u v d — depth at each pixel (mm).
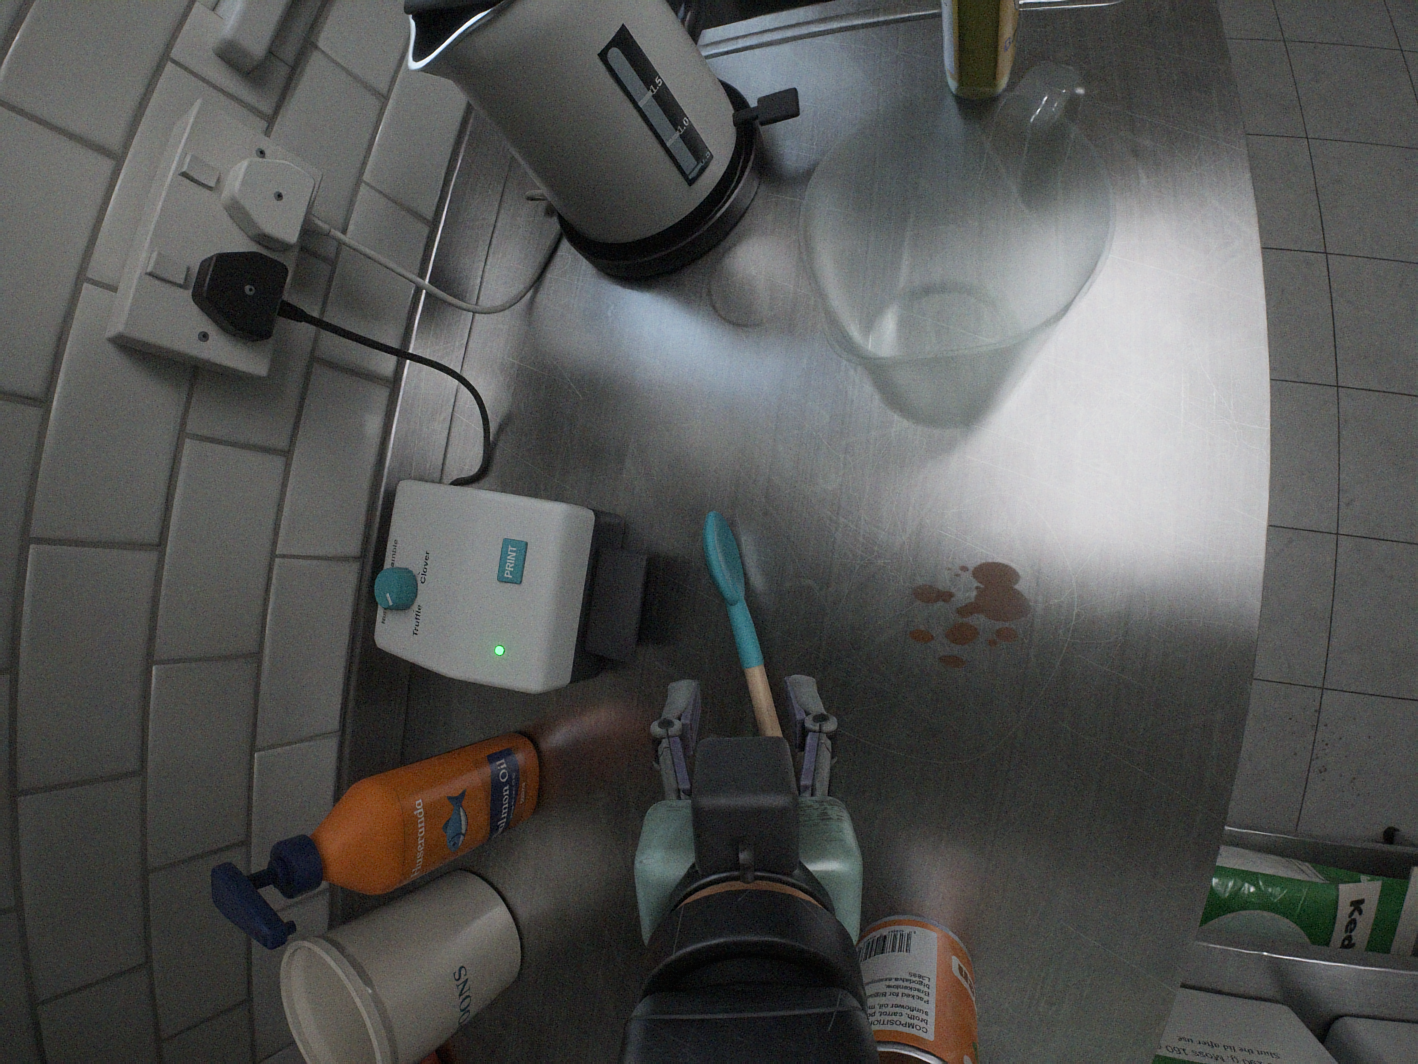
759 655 324
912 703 304
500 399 469
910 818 295
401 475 449
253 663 354
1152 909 234
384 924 335
